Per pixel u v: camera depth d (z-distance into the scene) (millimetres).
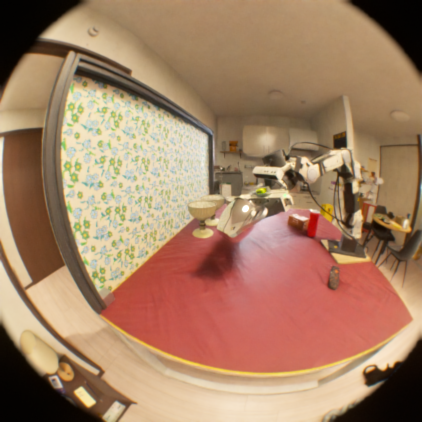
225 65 1115
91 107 240
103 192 340
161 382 443
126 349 643
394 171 1587
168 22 441
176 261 544
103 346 582
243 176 3191
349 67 565
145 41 600
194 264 531
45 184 161
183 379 411
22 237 695
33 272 769
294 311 295
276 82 1354
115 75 240
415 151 770
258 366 167
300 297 338
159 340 227
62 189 192
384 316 134
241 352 206
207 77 1372
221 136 3076
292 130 2374
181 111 660
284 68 1019
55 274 1129
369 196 1918
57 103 129
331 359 123
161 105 517
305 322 251
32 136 709
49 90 530
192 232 805
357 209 423
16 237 589
